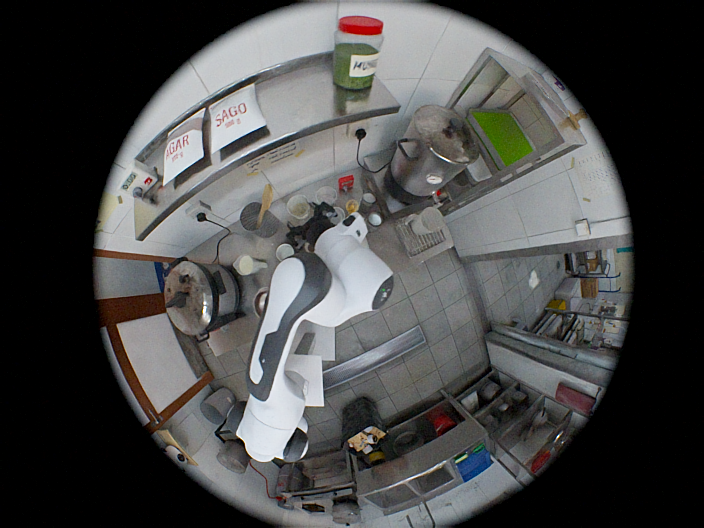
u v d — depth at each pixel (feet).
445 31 0.705
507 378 5.347
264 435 0.756
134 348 2.228
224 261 2.718
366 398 5.518
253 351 0.821
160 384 2.572
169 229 1.744
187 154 0.700
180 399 2.955
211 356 4.949
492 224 4.132
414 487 3.009
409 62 1.121
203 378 4.363
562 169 1.799
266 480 3.785
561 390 2.538
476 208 4.436
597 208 1.403
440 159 1.518
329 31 0.636
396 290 5.850
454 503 2.288
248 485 2.955
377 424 4.237
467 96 1.803
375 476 3.288
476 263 6.287
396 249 3.102
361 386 5.617
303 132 0.914
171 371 3.220
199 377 4.208
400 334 5.832
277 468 4.863
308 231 1.381
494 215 3.941
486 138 1.852
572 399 2.086
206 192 1.705
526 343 4.538
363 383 5.629
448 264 6.115
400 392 5.782
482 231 4.594
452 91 1.668
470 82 1.390
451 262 6.133
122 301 2.336
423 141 1.453
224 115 0.682
